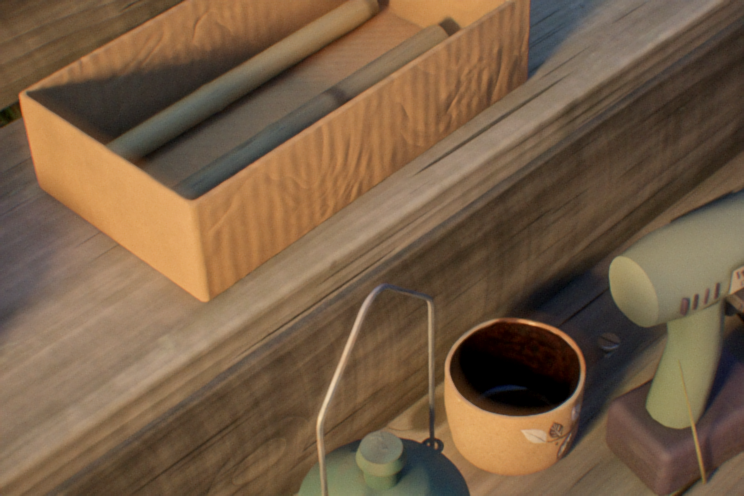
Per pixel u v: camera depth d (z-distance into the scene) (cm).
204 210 56.6
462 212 97.2
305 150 59.6
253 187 58.2
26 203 64.3
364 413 99.4
